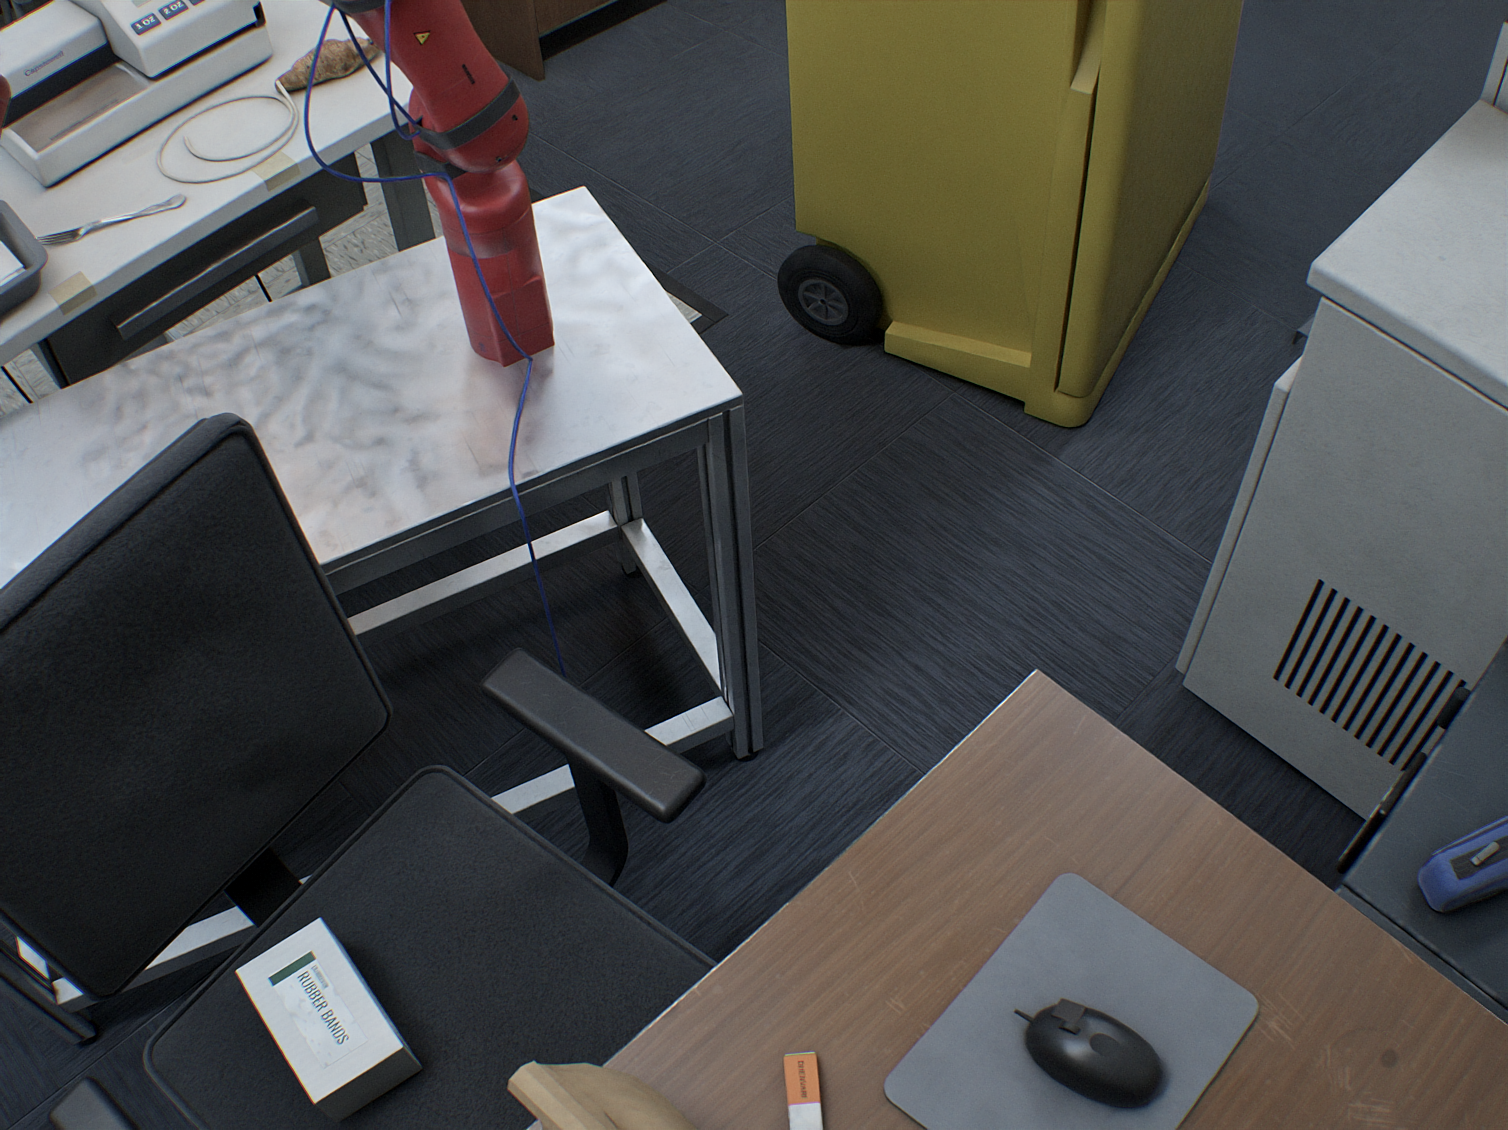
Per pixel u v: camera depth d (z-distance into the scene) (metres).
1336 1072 0.881
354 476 1.317
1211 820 1.023
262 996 1.164
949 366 2.334
